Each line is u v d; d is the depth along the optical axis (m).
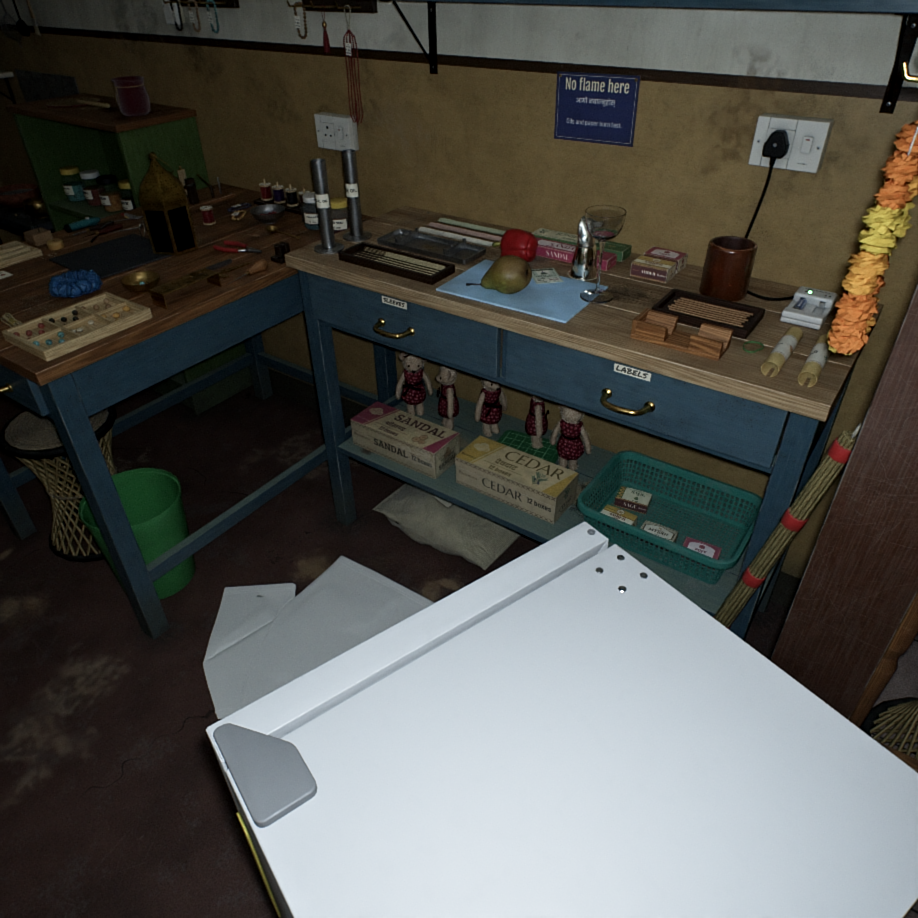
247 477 2.346
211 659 1.741
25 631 1.831
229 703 1.640
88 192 2.459
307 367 2.573
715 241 1.377
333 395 1.876
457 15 1.579
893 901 0.515
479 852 0.549
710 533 1.645
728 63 1.316
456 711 0.650
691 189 1.467
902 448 0.717
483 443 1.812
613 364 1.274
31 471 2.083
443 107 1.715
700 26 1.313
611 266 1.535
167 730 1.590
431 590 1.919
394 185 1.922
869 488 0.758
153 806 1.450
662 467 1.725
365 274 1.534
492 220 1.792
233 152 2.237
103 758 1.538
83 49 2.426
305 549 2.060
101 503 1.535
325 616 1.841
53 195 2.548
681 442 1.289
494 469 1.721
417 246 1.661
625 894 0.523
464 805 0.579
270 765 0.600
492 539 1.944
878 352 1.410
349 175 1.632
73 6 2.345
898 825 0.559
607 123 1.499
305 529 2.130
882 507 0.760
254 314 1.712
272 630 1.811
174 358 1.567
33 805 1.456
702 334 1.227
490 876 0.535
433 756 0.615
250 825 0.573
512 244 1.513
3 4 2.496
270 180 2.200
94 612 1.879
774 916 0.509
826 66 1.231
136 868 1.352
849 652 0.876
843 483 0.772
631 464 1.770
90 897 1.312
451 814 0.573
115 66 2.370
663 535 1.594
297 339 2.525
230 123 2.180
